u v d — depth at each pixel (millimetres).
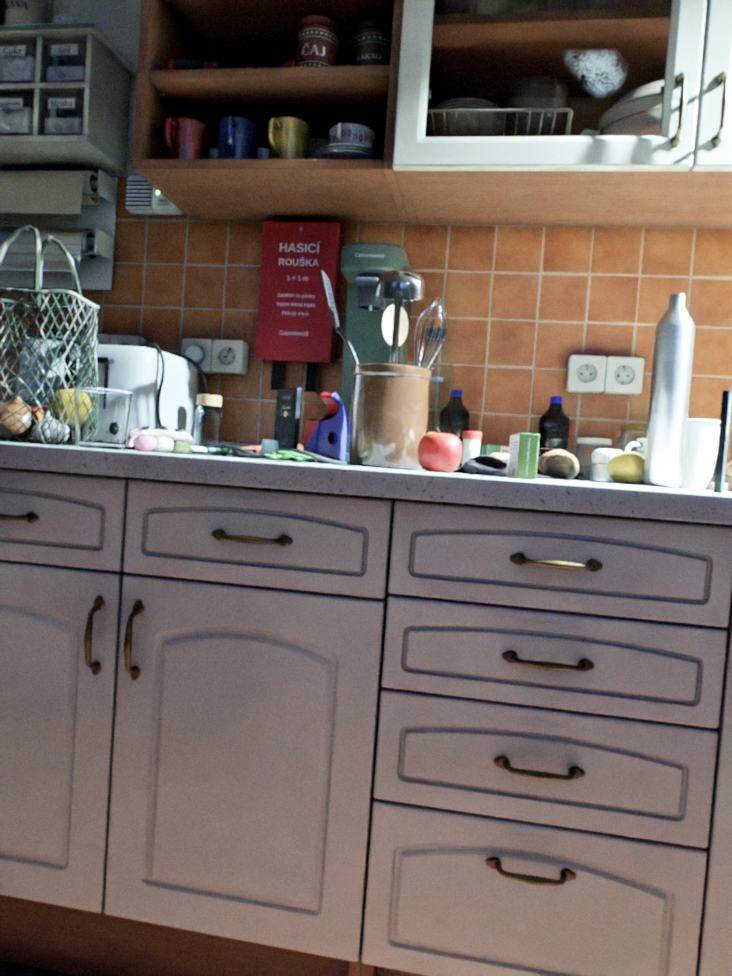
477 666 963
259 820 1023
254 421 1600
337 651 995
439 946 987
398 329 1104
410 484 951
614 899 942
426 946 992
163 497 1032
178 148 1355
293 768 1012
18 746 1085
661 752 926
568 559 939
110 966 1131
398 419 1125
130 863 1059
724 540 905
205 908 1041
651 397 1156
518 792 962
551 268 1481
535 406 1495
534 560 920
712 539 908
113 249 1639
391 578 979
